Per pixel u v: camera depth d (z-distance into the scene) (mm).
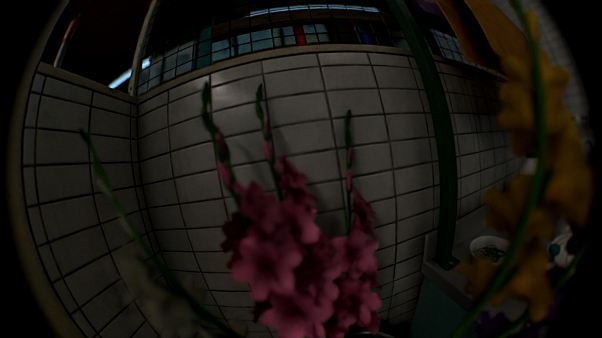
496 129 274
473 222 241
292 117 258
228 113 254
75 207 98
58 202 69
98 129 149
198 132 254
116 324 90
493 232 215
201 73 244
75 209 97
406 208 275
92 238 117
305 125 260
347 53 253
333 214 270
